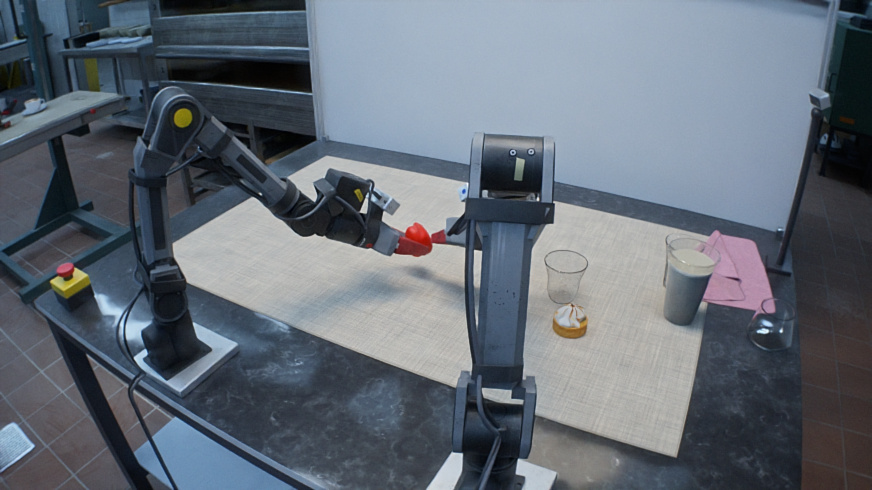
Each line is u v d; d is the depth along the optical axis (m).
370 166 1.623
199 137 0.754
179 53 2.536
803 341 2.049
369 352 0.925
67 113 2.304
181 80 2.649
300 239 1.258
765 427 0.732
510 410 0.585
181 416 0.856
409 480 0.701
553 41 1.340
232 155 0.796
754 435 0.722
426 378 0.871
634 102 1.310
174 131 0.710
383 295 1.066
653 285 1.074
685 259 0.932
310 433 0.772
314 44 1.676
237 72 2.840
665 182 1.360
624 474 0.691
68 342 1.093
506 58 1.422
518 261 0.537
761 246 1.198
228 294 1.073
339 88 1.724
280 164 1.662
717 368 0.857
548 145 0.553
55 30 5.365
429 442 0.758
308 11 1.626
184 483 1.298
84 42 4.201
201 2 2.761
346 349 0.934
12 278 2.574
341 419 0.797
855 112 3.279
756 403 0.777
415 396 0.837
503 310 0.549
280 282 1.108
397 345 0.940
